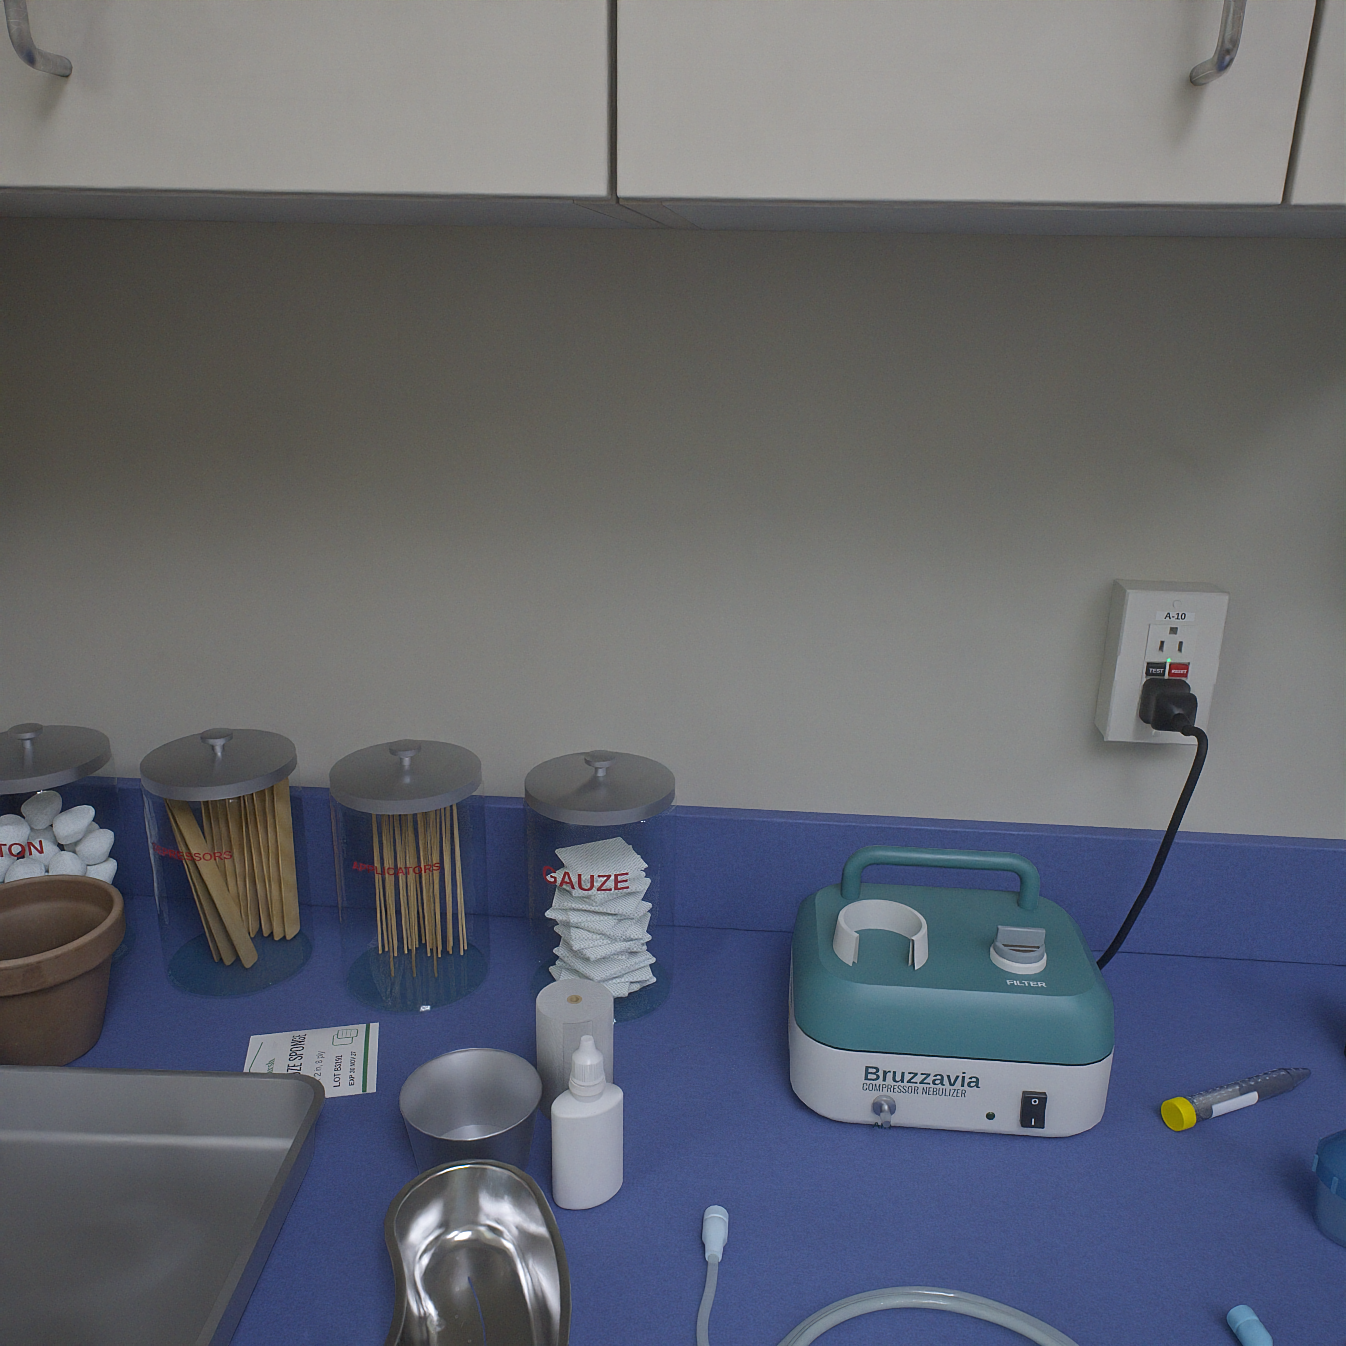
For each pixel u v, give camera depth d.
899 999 0.717
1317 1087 0.792
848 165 0.496
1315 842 0.912
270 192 0.520
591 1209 0.677
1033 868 0.803
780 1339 0.597
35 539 0.931
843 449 0.859
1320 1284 0.637
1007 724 0.914
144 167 0.519
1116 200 0.492
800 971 0.755
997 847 0.924
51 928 0.828
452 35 0.493
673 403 0.859
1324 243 0.792
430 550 0.908
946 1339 0.599
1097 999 0.719
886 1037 0.717
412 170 0.510
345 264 0.847
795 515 0.877
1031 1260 0.648
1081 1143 0.736
